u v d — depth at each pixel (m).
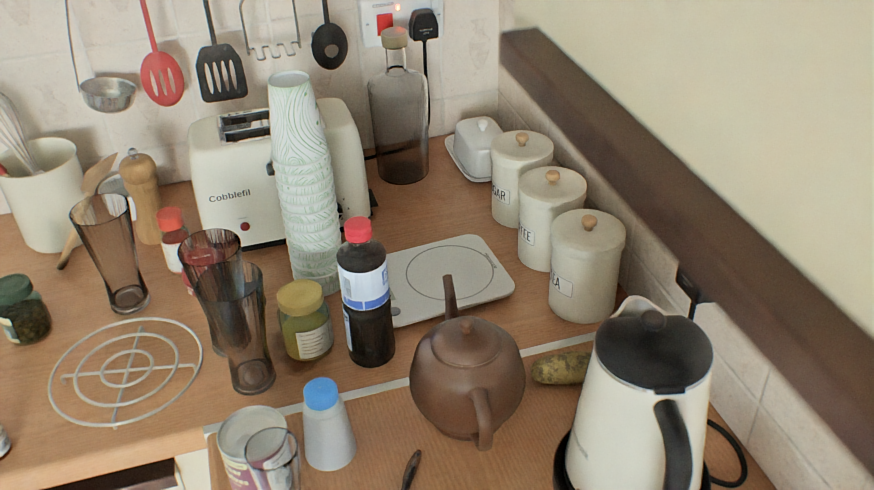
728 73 0.322
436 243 1.248
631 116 0.404
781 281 0.297
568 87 0.434
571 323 1.119
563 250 1.056
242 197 1.209
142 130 1.381
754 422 0.903
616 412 0.764
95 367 1.081
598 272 1.061
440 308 1.124
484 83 1.525
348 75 1.435
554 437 0.958
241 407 1.014
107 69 1.305
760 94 0.305
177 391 1.040
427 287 1.162
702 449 0.813
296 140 1.031
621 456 0.784
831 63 0.266
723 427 0.961
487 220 1.328
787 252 0.308
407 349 1.088
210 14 1.247
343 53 1.333
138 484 1.006
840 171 0.272
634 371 0.739
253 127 1.217
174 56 1.325
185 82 1.355
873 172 0.257
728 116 0.328
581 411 0.822
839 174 0.273
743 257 0.309
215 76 1.365
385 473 0.924
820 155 0.280
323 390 0.885
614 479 0.803
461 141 1.449
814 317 0.280
